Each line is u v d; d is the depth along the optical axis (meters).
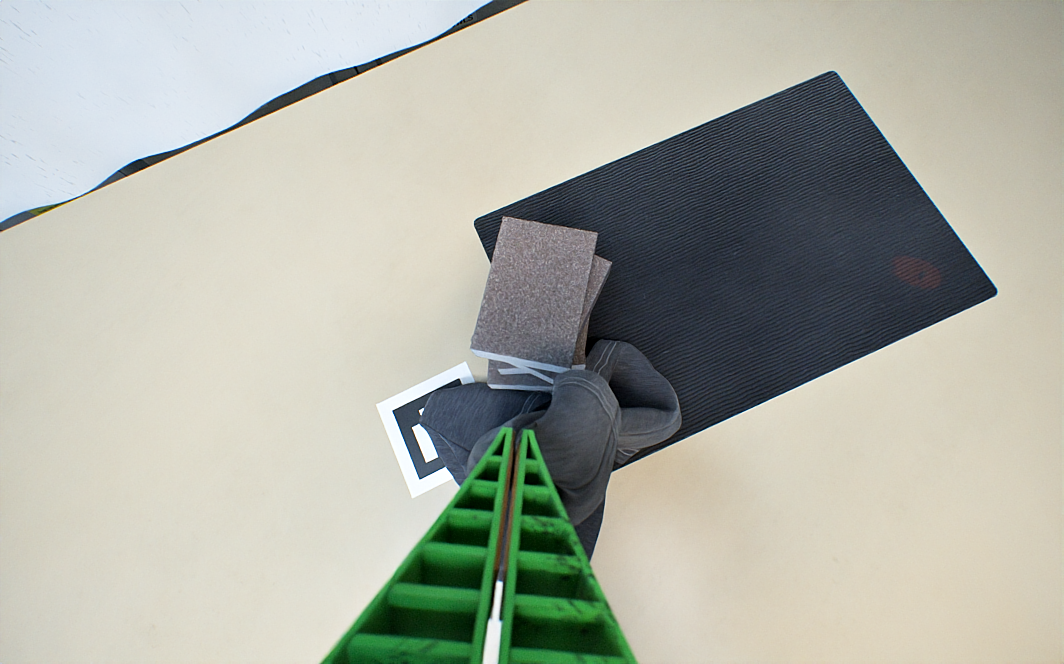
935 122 0.519
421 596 0.114
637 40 0.565
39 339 0.506
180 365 0.491
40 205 0.546
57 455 0.474
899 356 0.458
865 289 0.474
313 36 0.529
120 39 0.436
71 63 0.439
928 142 0.514
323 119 0.559
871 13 0.559
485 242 0.507
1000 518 0.419
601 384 0.252
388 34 0.555
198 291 0.511
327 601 0.428
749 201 0.504
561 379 0.247
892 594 0.408
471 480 0.152
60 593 0.441
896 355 0.459
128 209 0.541
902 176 0.503
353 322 0.494
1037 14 0.548
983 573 0.409
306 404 0.475
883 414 0.446
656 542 0.427
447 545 0.128
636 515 0.434
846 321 0.467
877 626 0.403
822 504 0.429
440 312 0.492
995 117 0.517
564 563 0.127
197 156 0.554
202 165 0.551
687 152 0.522
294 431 0.468
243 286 0.510
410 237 0.515
